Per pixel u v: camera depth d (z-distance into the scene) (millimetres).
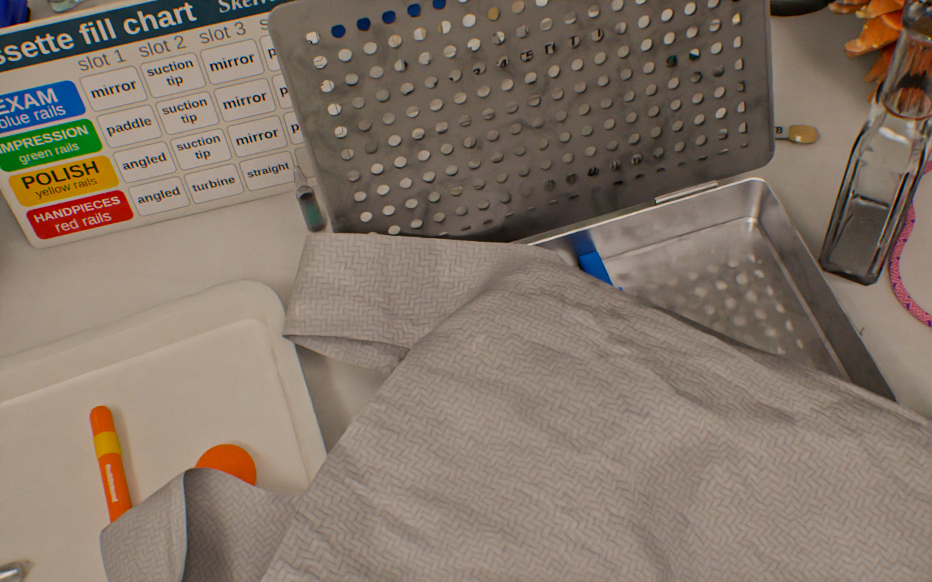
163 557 437
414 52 449
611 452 407
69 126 541
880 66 572
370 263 489
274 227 577
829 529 405
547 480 404
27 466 505
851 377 487
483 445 418
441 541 395
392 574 389
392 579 388
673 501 412
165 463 499
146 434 508
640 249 542
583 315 449
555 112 479
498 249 498
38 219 571
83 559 476
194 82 538
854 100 587
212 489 464
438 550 394
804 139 569
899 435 413
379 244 489
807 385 430
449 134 473
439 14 443
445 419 424
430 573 393
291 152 573
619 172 504
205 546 461
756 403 420
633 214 516
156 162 562
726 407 416
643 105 488
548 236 555
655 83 483
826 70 601
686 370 427
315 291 483
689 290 527
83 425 515
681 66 481
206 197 581
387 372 478
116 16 510
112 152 554
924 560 400
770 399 423
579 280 468
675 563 407
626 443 408
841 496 406
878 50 606
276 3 520
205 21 519
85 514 488
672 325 452
